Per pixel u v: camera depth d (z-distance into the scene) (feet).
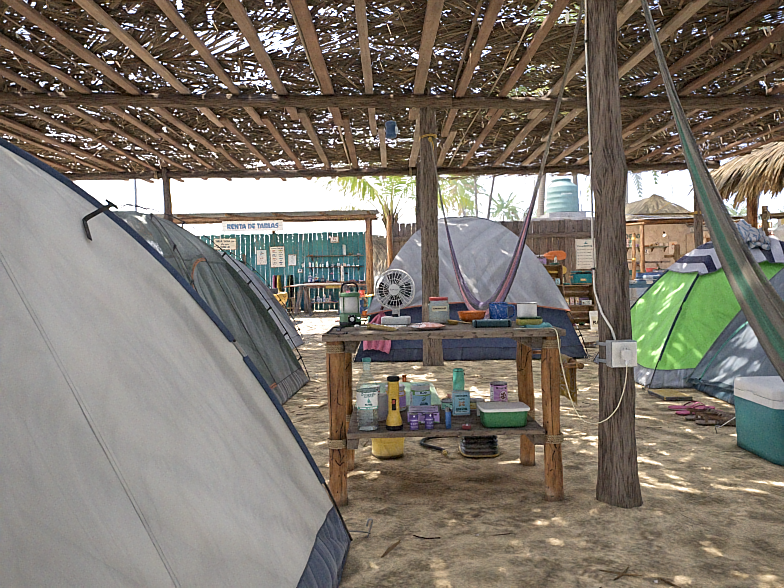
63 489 3.011
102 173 31.246
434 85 19.006
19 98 18.573
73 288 4.039
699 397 14.293
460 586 5.705
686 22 14.583
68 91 19.333
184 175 31.276
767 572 5.893
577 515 7.256
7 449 2.820
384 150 27.420
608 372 7.416
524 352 9.197
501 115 22.615
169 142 25.979
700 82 18.617
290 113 21.241
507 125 23.978
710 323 15.983
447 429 7.849
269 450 5.829
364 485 8.552
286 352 17.076
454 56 16.485
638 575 5.837
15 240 3.707
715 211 5.047
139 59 16.493
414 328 8.387
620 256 7.416
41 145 25.849
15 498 2.721
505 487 8.369
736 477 8.607
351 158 29.095
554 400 7.750
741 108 21.693
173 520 3.744
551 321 21.829
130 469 3.597
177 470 4.111
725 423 10.960
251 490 4.994
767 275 16.539
